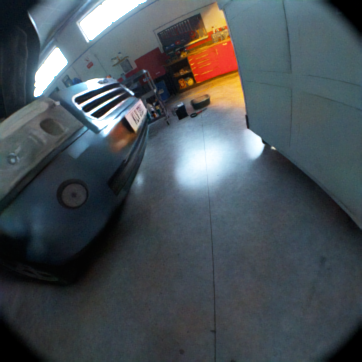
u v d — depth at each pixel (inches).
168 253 28.57
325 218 20.09
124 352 17.02
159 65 151.34
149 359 15.54
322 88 12.32
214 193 34.92
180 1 102.71
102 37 126.10
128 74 160.87
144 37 130.22
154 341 17.51
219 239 26.46
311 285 15.17
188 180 42.33
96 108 23.32
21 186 13.28
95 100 24.68
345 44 7.19
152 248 30.90
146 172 56.06
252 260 21.47
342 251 15.65
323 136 15.32
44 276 27.72
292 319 13.50
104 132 22.50
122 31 124.34
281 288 16.85
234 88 91.79
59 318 24.64
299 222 21.98
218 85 116.08
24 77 37.33
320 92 12.87
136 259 30.36
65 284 29.26
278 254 20.28
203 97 91.60
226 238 26.03
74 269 28.70
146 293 24.06
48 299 29.83
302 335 11.59
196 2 102.72
